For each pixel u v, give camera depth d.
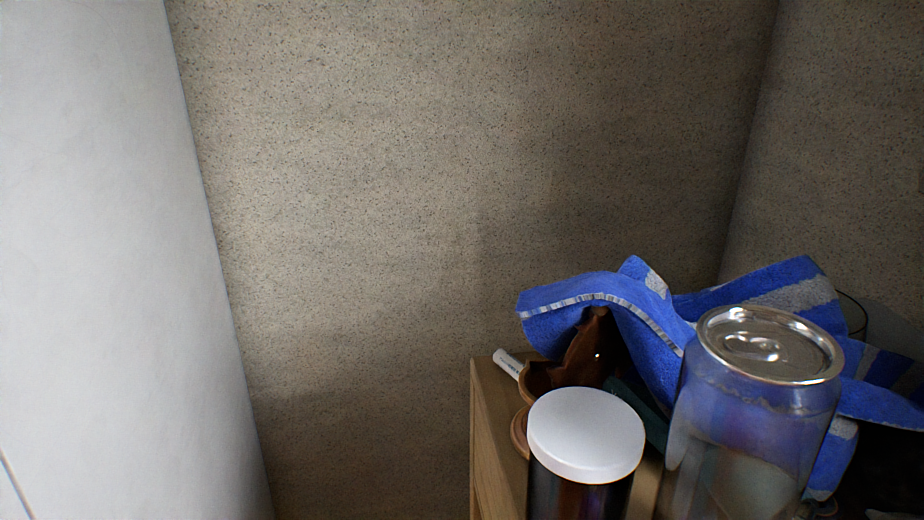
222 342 0.705
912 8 0.517
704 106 0.724
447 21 0.638
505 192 0.739
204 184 0.681
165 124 0.566
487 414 0.480
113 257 0.432
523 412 0.468
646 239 0.800
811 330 0.279
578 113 0.706
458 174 0.719
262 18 0.611
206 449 0.613
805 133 0.655
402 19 0.631
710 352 0.264
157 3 0.570
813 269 0.411
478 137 0.702
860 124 0.581
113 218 0.437
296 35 0.623
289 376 0.819
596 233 0.784
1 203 0.307
